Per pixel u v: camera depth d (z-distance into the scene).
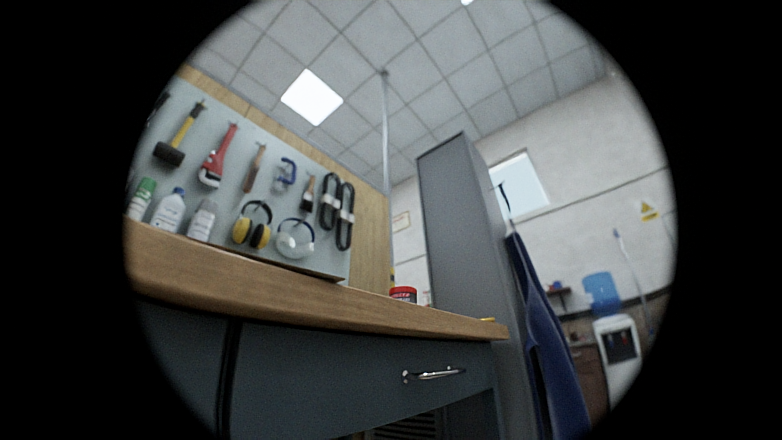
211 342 0.181
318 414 0.230
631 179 2.227
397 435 0.862
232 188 0.881
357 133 3.586
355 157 4.002
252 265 0.192
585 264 2.300
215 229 0.785
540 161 3.009
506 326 0.688
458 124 3.523
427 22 2.323
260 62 2.547
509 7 2.148
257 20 2.121
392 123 3.463
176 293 0.145
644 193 2.123
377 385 0.305
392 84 2.946
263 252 0.903
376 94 3.056
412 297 0.612
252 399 0.189
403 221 4.182
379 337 0.339
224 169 0.876
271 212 0.924
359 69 2.752
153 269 0.134
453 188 1.098
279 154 1.120
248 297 0.181
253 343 0.209
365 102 3.149
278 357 0.222
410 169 4.313
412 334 0.381
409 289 0.617
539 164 3.004
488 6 2.159
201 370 0.167
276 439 0.188
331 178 1.329
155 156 0.650
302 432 0.209
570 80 2.869
